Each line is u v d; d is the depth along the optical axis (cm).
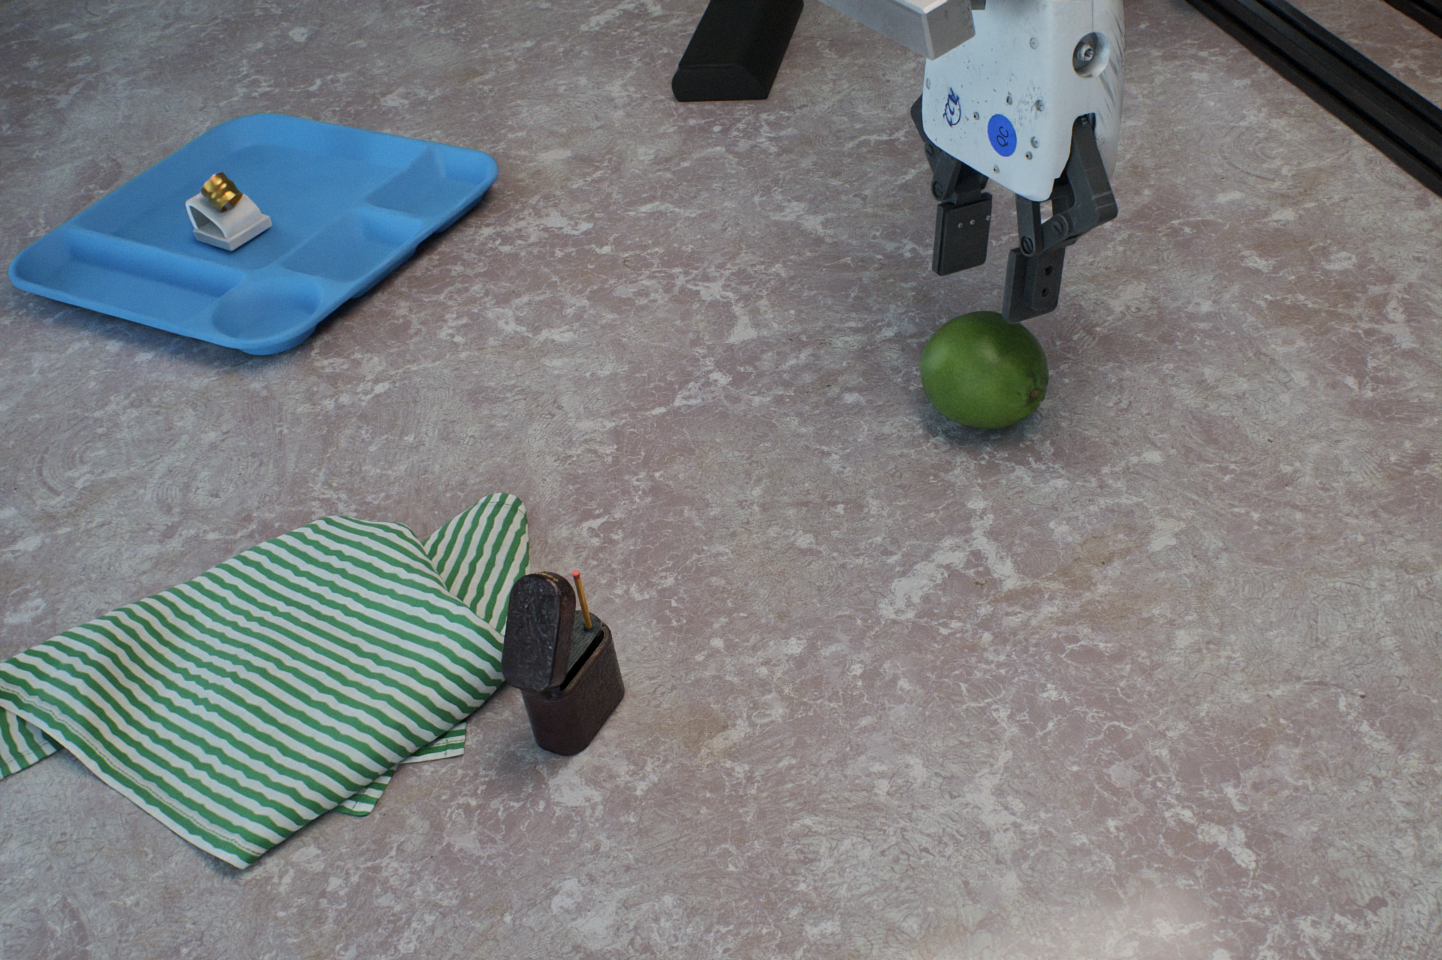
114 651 84.9
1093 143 79.6
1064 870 69.1
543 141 126.2
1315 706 74.2
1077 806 71.6
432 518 92.5
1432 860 67.2
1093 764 73.2
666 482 92.4
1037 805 71.9
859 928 68.2
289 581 87.0
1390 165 108.3
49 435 103.8
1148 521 84.9
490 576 85.5
